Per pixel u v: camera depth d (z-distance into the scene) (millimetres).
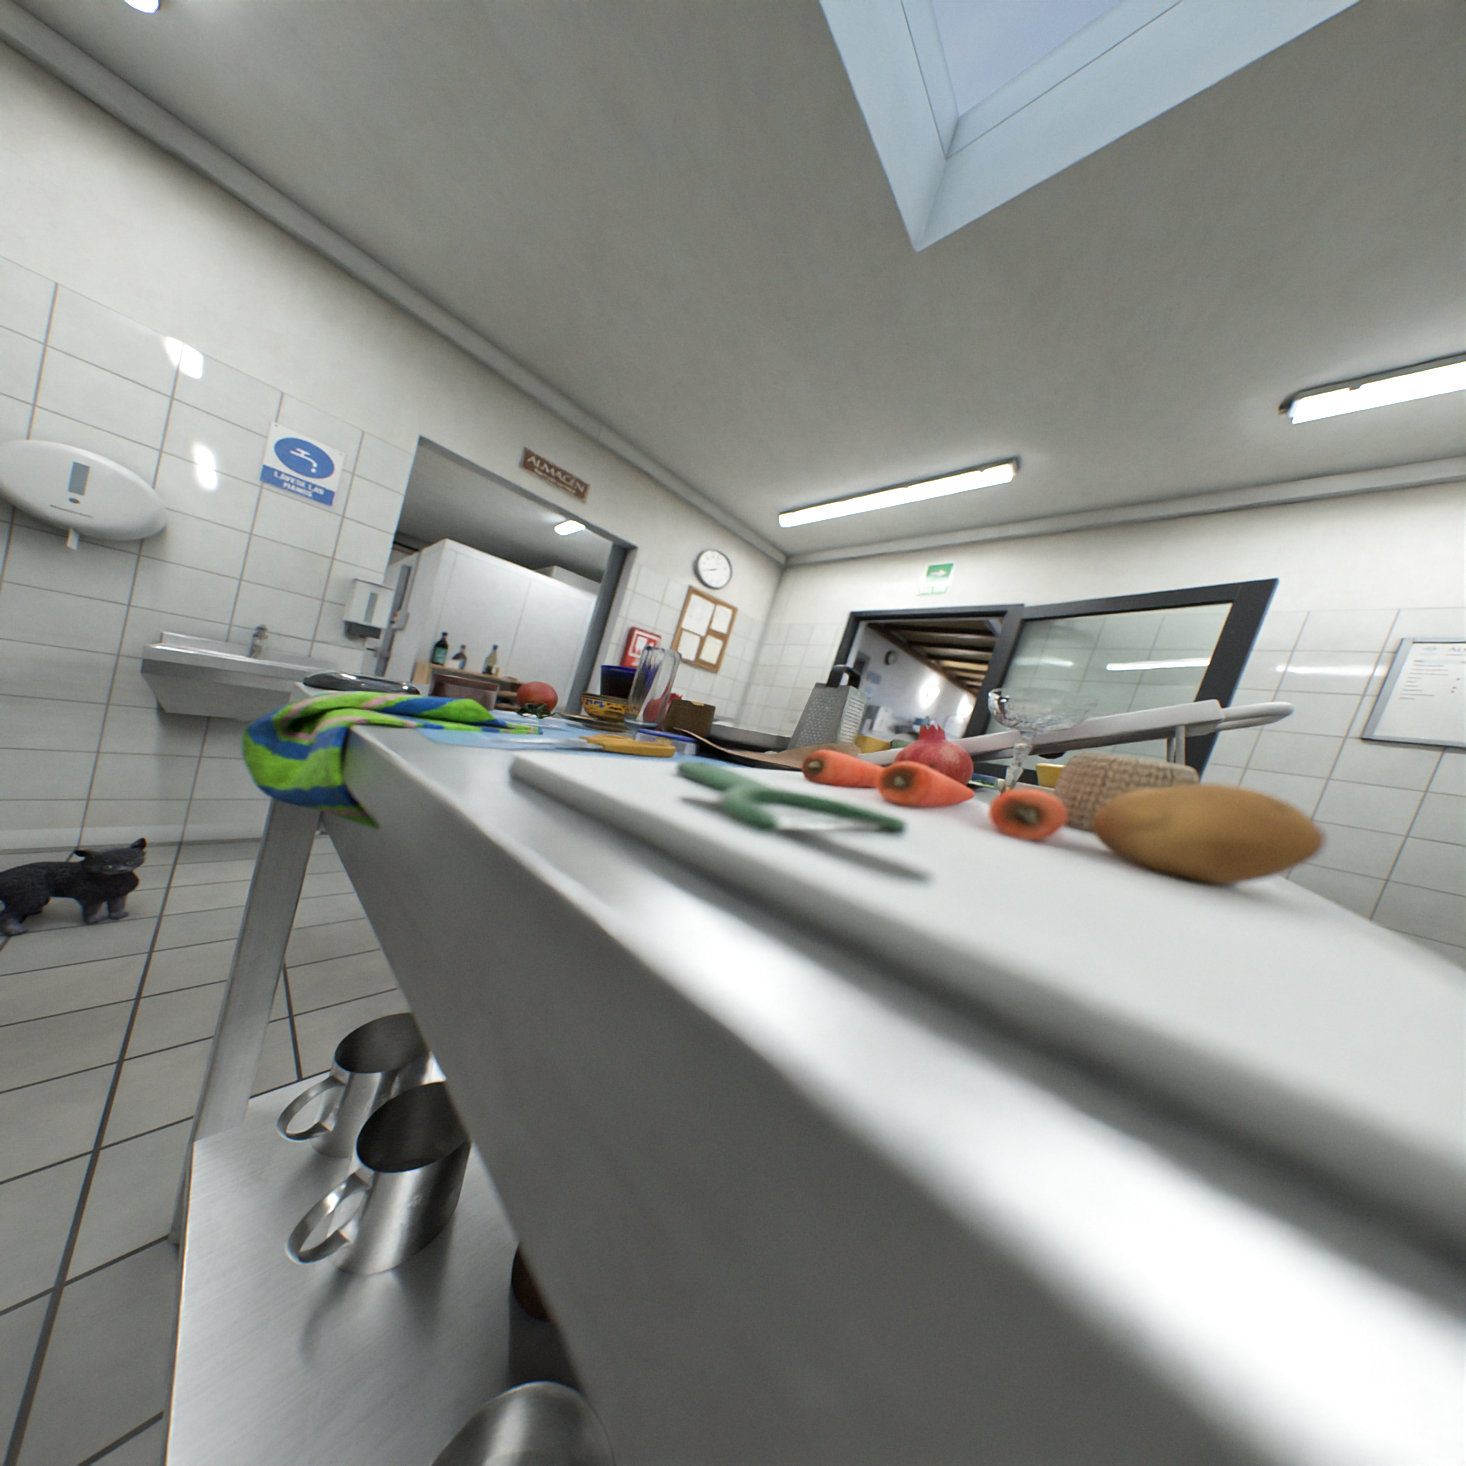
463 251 1384
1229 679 1586
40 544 1212
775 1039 58
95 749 1366
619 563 2534
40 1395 417
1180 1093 57
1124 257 1094
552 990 88
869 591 2847
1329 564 1646
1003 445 1790
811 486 2320
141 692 1398
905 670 5028
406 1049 634
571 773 171
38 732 1288
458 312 1618
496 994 193
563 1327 136
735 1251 54
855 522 2607
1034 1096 55
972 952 74
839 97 911
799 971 75
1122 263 1108
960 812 291
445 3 880
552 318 1571
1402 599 1530
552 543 3909
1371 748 1526
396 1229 434
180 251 1240
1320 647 1631
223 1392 349
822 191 1071
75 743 1338
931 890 101
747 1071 57
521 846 111
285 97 1076
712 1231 57
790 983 71
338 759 256
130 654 1364
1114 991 66
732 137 1003
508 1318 418
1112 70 923
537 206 1217
